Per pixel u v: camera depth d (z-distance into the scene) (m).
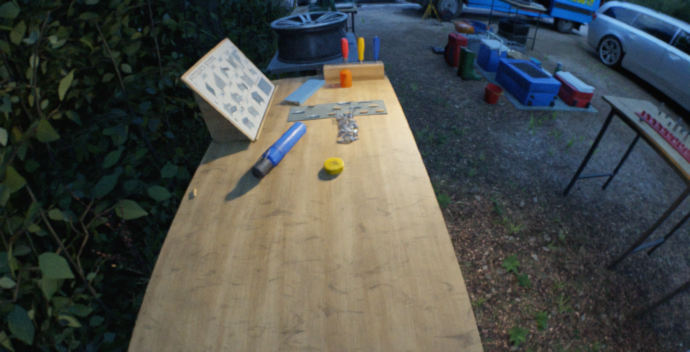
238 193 0.719
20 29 0.443
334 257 0.567
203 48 1.844
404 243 0.582
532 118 2.155
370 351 0.425
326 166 0.750
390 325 0.456
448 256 0.550
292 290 0.515
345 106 1.020
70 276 0.419
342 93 1.110
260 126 0.911
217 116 0.830
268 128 0.947
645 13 2.681
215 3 1.936
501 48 2.880
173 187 1.308
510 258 1.312
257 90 1.022
